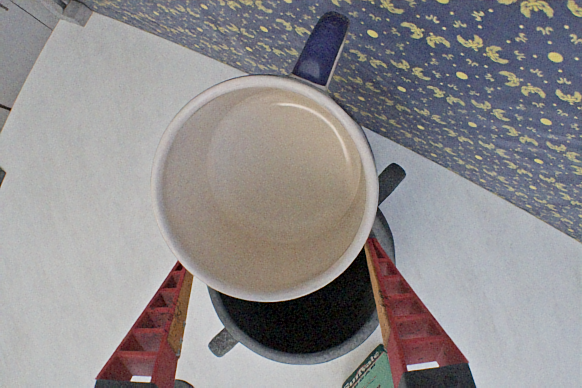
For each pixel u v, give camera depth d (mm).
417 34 264
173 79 613
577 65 193
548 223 521
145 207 597
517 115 293
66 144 626
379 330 540
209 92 130
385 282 146
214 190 221
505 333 518
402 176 388
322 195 224
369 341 540
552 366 502
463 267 535
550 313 512
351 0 264
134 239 595
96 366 583
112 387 109
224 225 209
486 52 238
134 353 121
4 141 647
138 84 620
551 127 277
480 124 350
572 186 354
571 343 502
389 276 146
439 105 361
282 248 211
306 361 332
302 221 227
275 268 179
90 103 628
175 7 447
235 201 228
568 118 250
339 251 160
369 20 279
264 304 524
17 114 648
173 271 157
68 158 623
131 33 632
